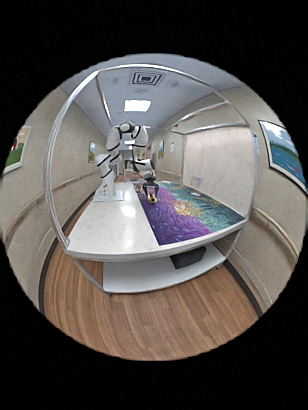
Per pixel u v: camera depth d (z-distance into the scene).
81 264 0.336
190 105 1.034
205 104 0.673
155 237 0.422
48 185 0.162
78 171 1.893
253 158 0.395
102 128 2.513
